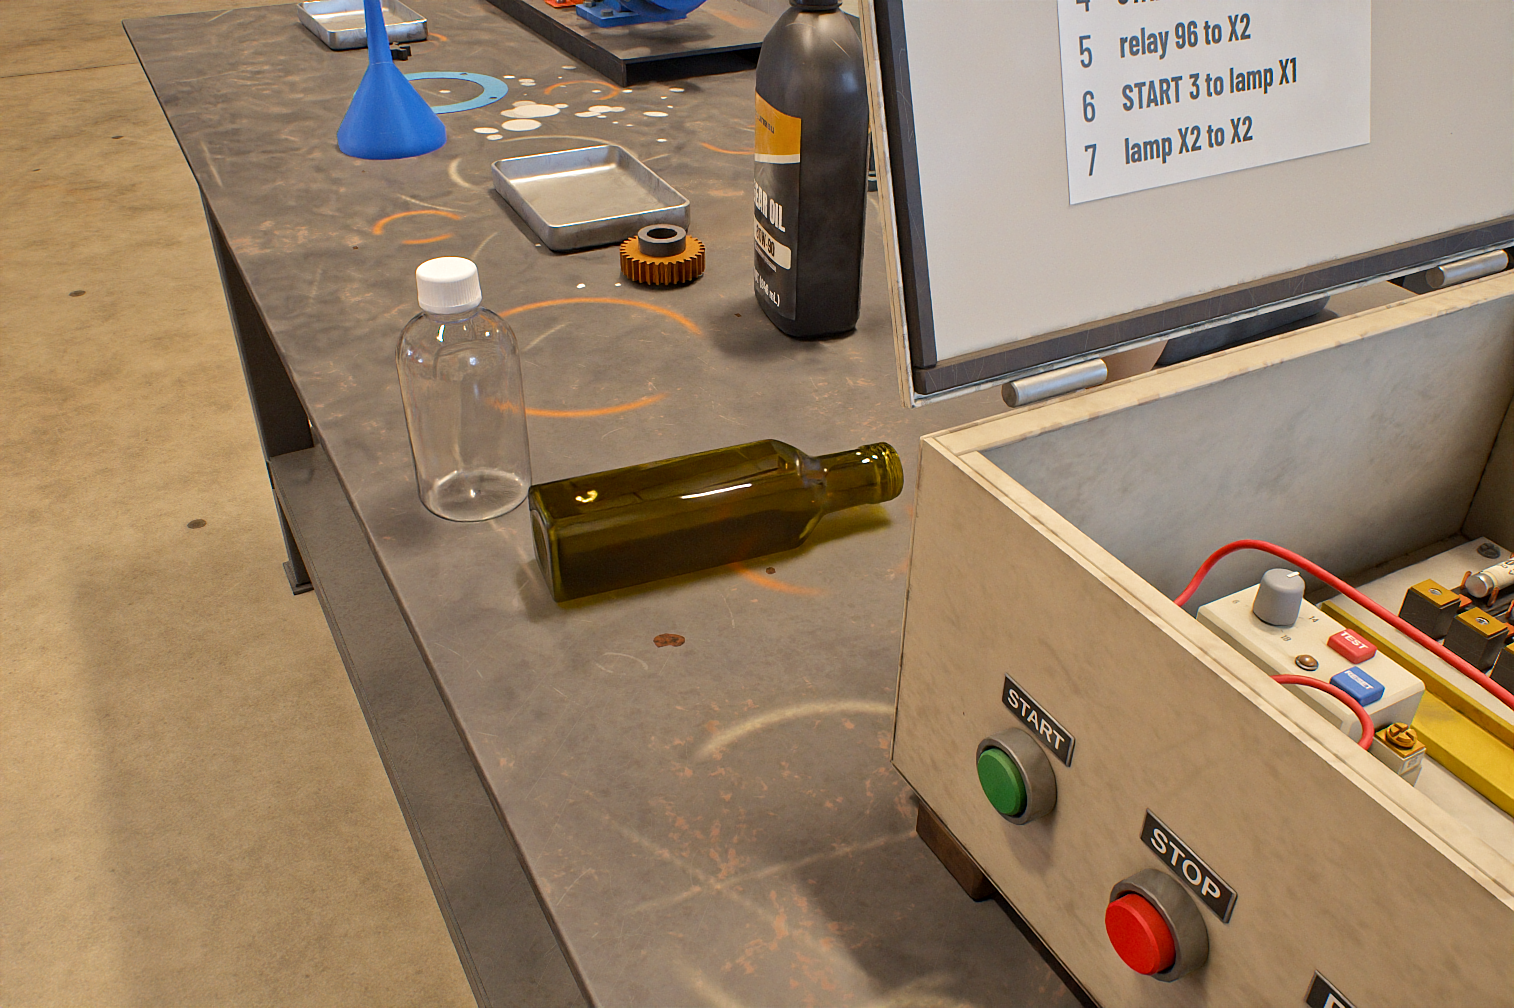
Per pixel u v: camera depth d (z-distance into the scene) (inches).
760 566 25.14
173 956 56.82
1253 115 18.16
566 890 18.45
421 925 58.33
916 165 15.50
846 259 32.50
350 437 29.21
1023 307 17.02
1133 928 13.81
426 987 55.59
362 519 26.44
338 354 32.72
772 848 19.13
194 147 46.62
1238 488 20.27
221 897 59.56
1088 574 13.92
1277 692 12.27
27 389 100.99
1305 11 18.20
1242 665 12.60
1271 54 18.08
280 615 77.25
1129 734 14.00
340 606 62.32
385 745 54.60
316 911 58.93
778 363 32.49
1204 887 13.46
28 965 56.37
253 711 70.15
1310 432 20.46
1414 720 19.00
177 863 61.23
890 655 22.90
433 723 55.48
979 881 18.08
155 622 76.59
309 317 34.56
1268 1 17.85
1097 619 13.98
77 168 145.17
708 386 31.42
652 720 21.44
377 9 44.45
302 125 48.95
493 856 49.30
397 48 57.04
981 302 16.69
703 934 17.82
